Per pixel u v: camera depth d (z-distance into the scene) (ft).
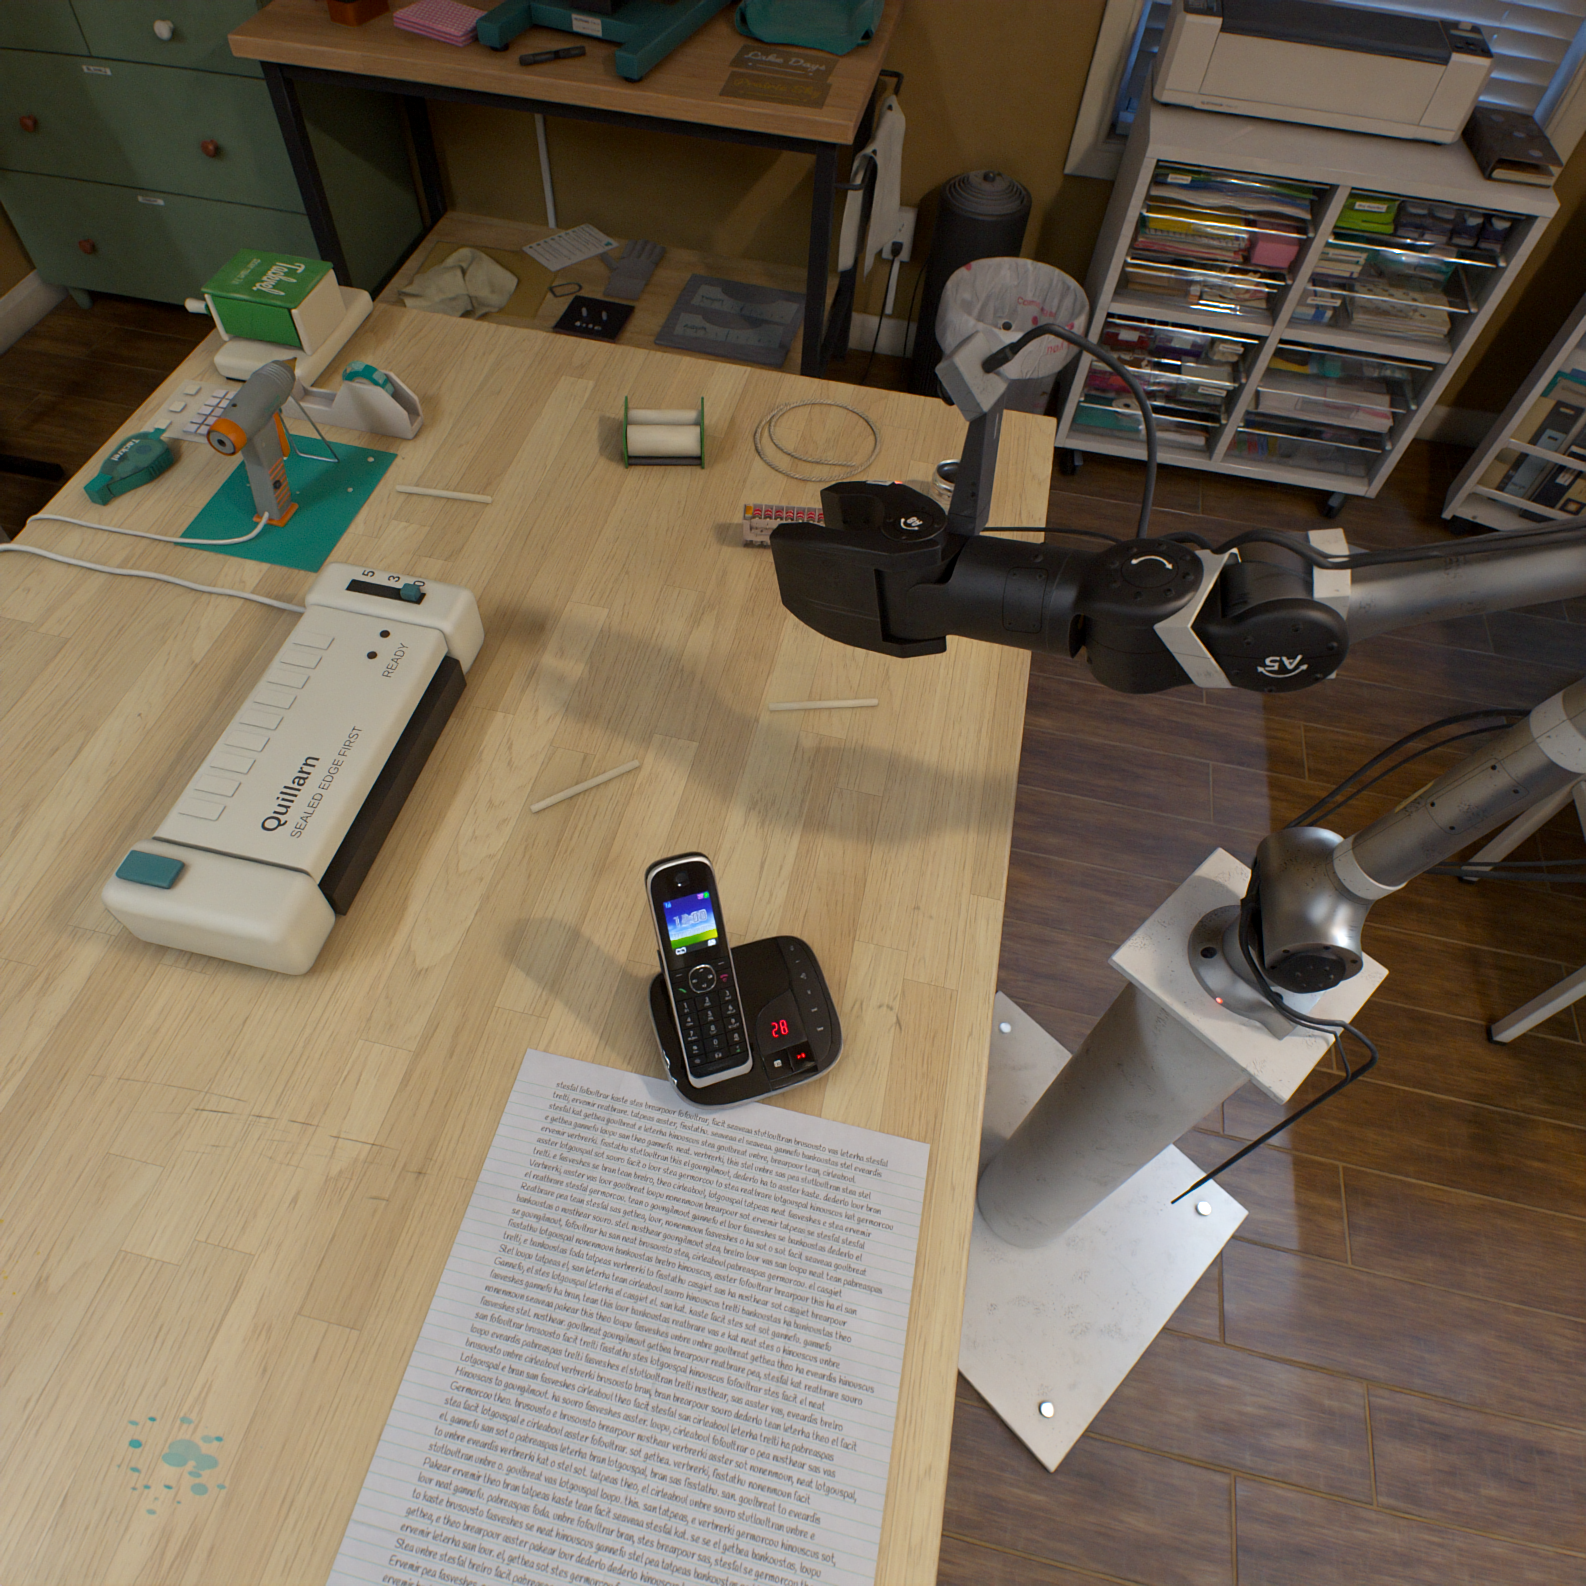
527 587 3.328
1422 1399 4.738
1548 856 6.462
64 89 7.484
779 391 3.975
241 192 7.839
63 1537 1.899
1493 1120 5.493
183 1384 2.046
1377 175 6.242
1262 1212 5.181
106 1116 2.334
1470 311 6.852
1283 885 2.610
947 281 7.416
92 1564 1.878
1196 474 8.481
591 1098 2.390
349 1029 2.467
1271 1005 2.790
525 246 8.724
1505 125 6.413
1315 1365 4.803
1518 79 6.924
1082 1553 4.368
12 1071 2.384
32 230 8.517
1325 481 7.903
